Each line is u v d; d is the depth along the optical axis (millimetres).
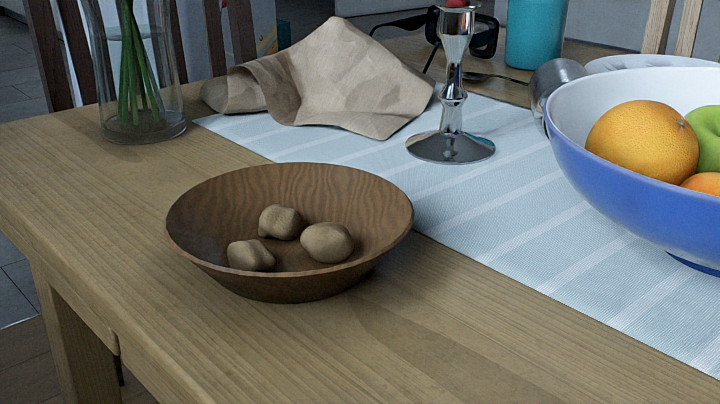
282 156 671
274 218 504
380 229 500
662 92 600
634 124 474
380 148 690
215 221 512
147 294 460
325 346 411
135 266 492
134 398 1458
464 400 369
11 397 1462
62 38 4336
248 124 752
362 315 439
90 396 834
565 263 492
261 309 445
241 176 540
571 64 719
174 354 404
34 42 1160
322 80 787
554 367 393
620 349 408
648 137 468
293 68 813
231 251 464
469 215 558
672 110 486
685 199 378
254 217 534
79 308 518
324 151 682
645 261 495
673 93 601
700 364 393
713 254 395
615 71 588
